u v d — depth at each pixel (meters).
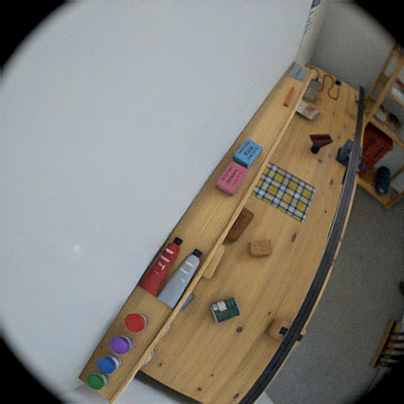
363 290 1.515
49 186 0.134
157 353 0.622
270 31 0.359
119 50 0.124
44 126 0.105
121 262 0.318
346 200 0.748
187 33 0.174
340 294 1.514
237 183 0.508
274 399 1.160
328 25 1.100
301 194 0.868
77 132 0.136
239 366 0.610
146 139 0.227
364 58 1.144
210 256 0.453
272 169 0.909
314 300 0.603
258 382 0.490
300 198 0.861
